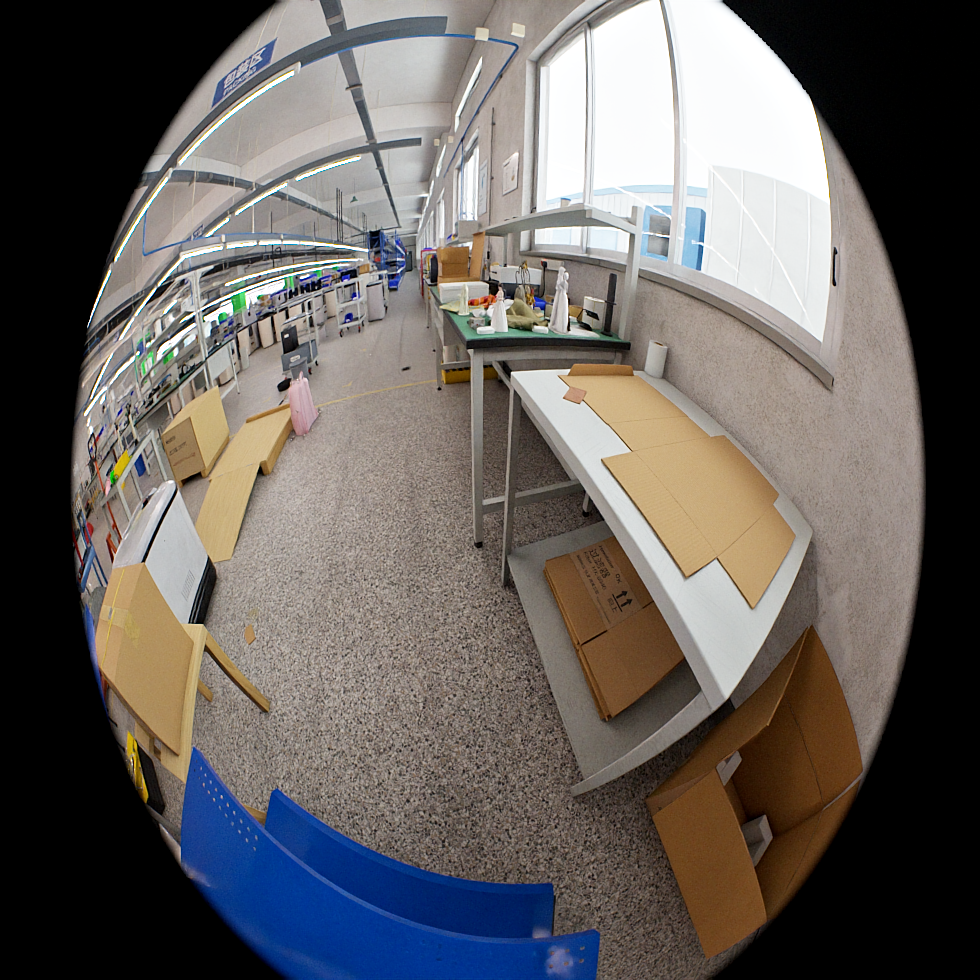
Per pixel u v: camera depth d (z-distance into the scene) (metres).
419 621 1.087
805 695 0.306
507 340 0.906
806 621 0.381
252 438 1.856
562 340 0.965
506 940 0.161
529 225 1.459
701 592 0.305
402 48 1.667
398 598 1.150
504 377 2.386
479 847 0.542
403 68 2.208
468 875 0.473
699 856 0.256
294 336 2.993
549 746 0.776
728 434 0.665
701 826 0.303
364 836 0.501
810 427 0.376
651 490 0.448
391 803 0.604
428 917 0.301
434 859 0.499
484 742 0.786
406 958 0.107
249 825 0.162
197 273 1.472
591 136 1.067
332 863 0.338
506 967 0.115
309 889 0.140
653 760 0.688
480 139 2.518
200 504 1.375
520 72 1.257
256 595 1.016
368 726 0.769
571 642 0.883
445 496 1.620
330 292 6.538
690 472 0.496
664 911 0.265
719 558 0.340
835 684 0.192
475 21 1.345
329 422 2.231
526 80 1.239
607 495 0.440
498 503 1.286
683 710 0.269
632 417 0.644
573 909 0.373
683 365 0.851
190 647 0.360
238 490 1.422
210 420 1.663
